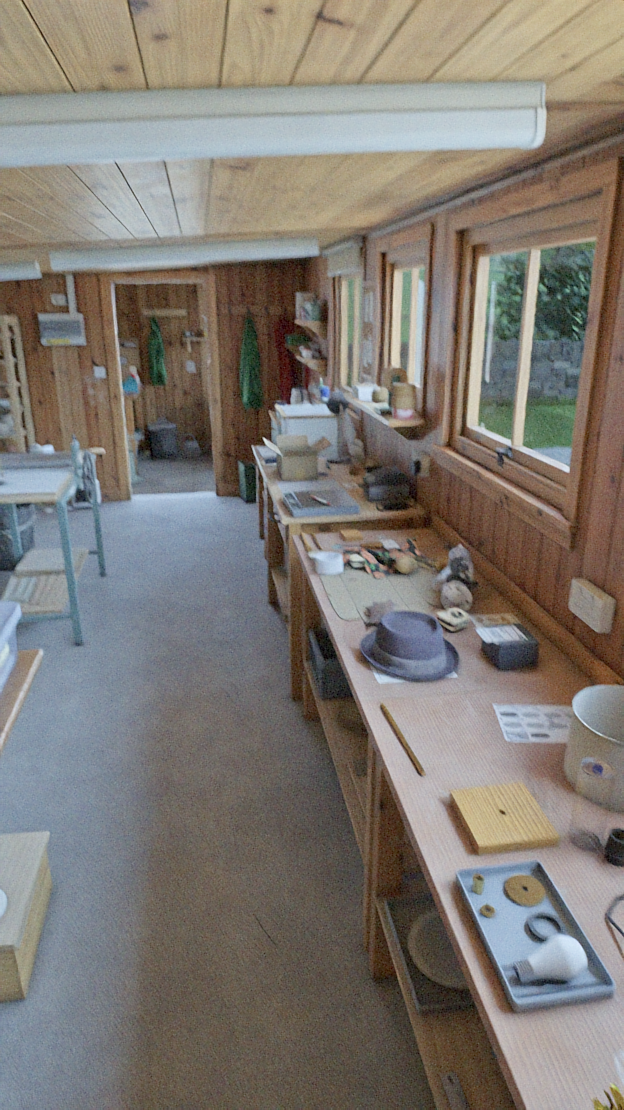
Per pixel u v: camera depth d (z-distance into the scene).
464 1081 1.381
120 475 6.557
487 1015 0.936
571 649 1.854
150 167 1.699
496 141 1.194
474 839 1.220
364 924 1.992
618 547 1.645
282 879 2.263
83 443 6.420
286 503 3.126
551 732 1.554
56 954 2.000
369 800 1.828
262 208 2.594
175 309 8.357
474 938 1.049
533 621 2.069
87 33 0.850
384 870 1.792
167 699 3.304
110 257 3.843
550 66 1.092
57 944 2.032
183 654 3.728
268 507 4.120
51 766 2.825
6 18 0.789
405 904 1.791
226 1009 1.841
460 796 1.322
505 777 1.408
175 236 3.431
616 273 1.588
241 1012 1.833
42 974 1.939
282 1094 1.639
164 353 8.526
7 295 5.912
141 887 2.234
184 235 3.408
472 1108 1.333
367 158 1.759
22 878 1.994
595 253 1.646
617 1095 0.742
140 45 0.902
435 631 1.801
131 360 8.482
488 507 2.402
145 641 3.874
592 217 1.712
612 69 1.124
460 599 2.129
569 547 1.848
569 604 1.820
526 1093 0.839
